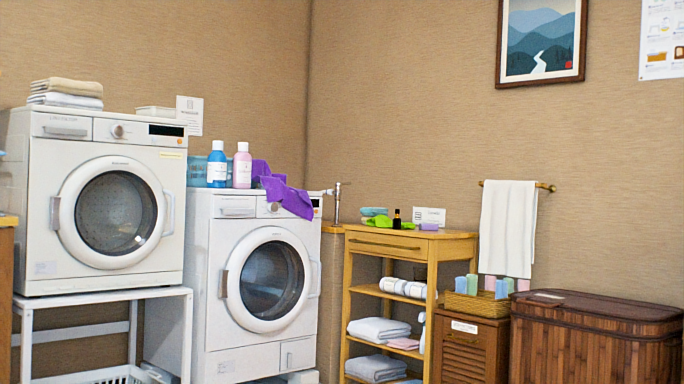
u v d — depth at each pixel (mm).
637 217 2399
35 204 2344
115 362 3084
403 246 2729
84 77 2935
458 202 2996
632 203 2413
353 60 3528
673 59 2314
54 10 2837
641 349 2048
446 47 3063
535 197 2642
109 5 2999
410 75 3225
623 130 2442
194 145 3321
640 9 2404
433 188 3106
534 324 2303
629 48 2431
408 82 3234
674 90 2311
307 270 3002
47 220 2374
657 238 2345
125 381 3112
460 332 2570
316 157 3740
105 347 3048
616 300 2371
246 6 3500
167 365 2953
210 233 2705
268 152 3634
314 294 2989
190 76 3291
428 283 2695
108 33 3001
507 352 2498
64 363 2924
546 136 2675
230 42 3441
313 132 3763
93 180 2459
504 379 2491
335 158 3620
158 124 2647
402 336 3016
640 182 2393
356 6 3518
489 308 2487
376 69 3399
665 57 2334
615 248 2457
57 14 2846
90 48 2948
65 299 2395
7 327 2303
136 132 2584
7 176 2519
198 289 2764
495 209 2744
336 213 3198
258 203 2852
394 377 2989
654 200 2355
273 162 3659
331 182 3641
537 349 2292
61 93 2451
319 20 3742
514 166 2783
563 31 2614
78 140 2566
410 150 3216
